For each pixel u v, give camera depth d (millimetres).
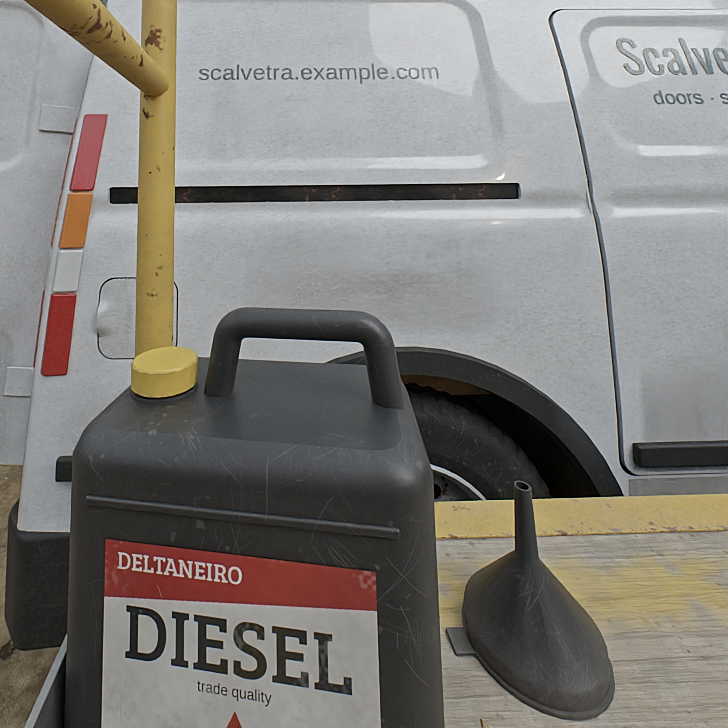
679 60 958
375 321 338
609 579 476
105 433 298
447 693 370
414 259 826
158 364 353
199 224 832
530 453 1020
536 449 980
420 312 814
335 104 913
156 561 269
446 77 939
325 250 826
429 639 250
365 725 243
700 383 808
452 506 582
